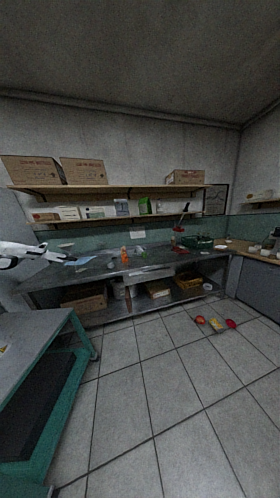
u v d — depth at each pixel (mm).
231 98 961
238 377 696
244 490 413
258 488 415
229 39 632
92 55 654
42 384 562
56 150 956
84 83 782
